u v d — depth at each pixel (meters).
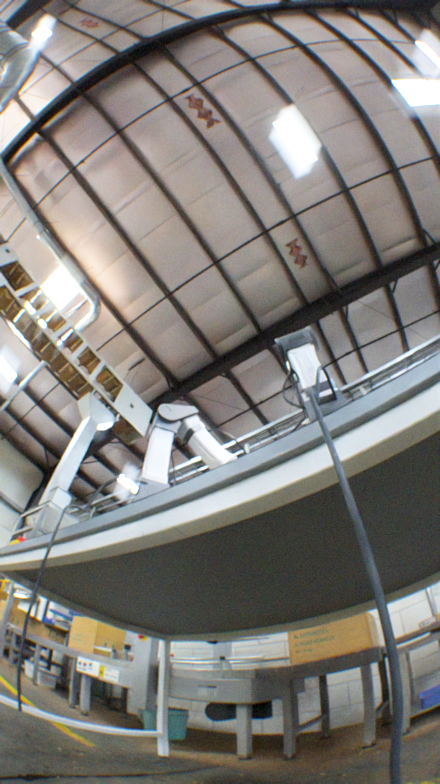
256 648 1.550
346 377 9.313
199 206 6.368
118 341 8.118
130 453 10.465
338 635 0.921
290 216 6.214
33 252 6.444
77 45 2.421
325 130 5.050
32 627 1.776
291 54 3.579
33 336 5.137
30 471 10.143
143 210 6.299
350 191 5.990
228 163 5.825
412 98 3.743
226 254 6.693
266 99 4.677
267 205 6.433
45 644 1.418
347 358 8.898
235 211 6.501
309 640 0.966
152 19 2.209
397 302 7.633
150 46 3.165
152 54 3.614
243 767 0.263
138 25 2.379
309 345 0.604
